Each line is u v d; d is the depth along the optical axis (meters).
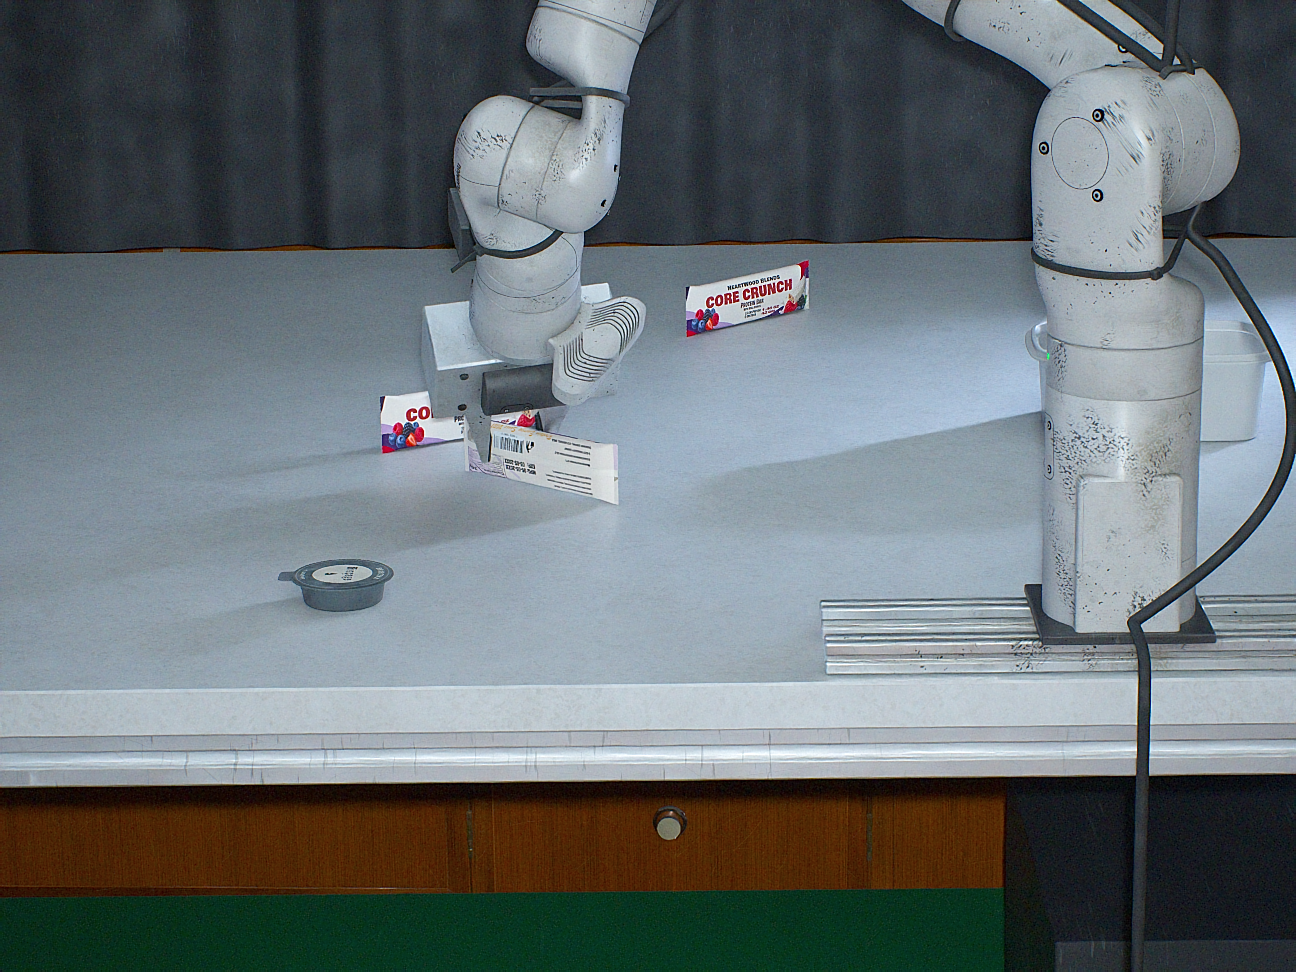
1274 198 3.157
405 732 1.937
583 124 2.032
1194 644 1.929
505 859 3.575
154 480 2.377
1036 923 2.720
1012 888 2.925
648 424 2.509
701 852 3.559
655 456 2.419
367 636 2.022
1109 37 1.875
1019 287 2.960
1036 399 2.565
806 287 2.880
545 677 1.942
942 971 3.102
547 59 2.044
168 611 2.077
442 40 3.136
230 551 2.202
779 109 3.144
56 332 2.845
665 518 2.262
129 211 3.182
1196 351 1.899
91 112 3.144
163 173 3.177
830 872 3.558
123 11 3.130
